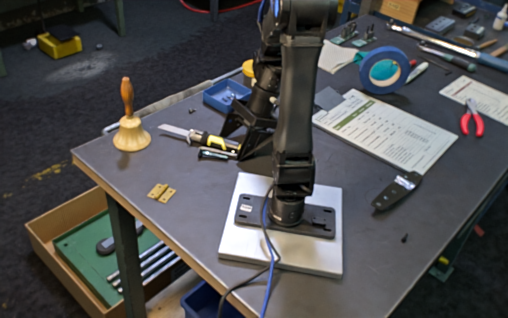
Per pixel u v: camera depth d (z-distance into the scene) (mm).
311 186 807
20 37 3196
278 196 813
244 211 866
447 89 1319
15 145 2319
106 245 1783
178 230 856
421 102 1258
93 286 1651
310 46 705
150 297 1647
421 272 820
